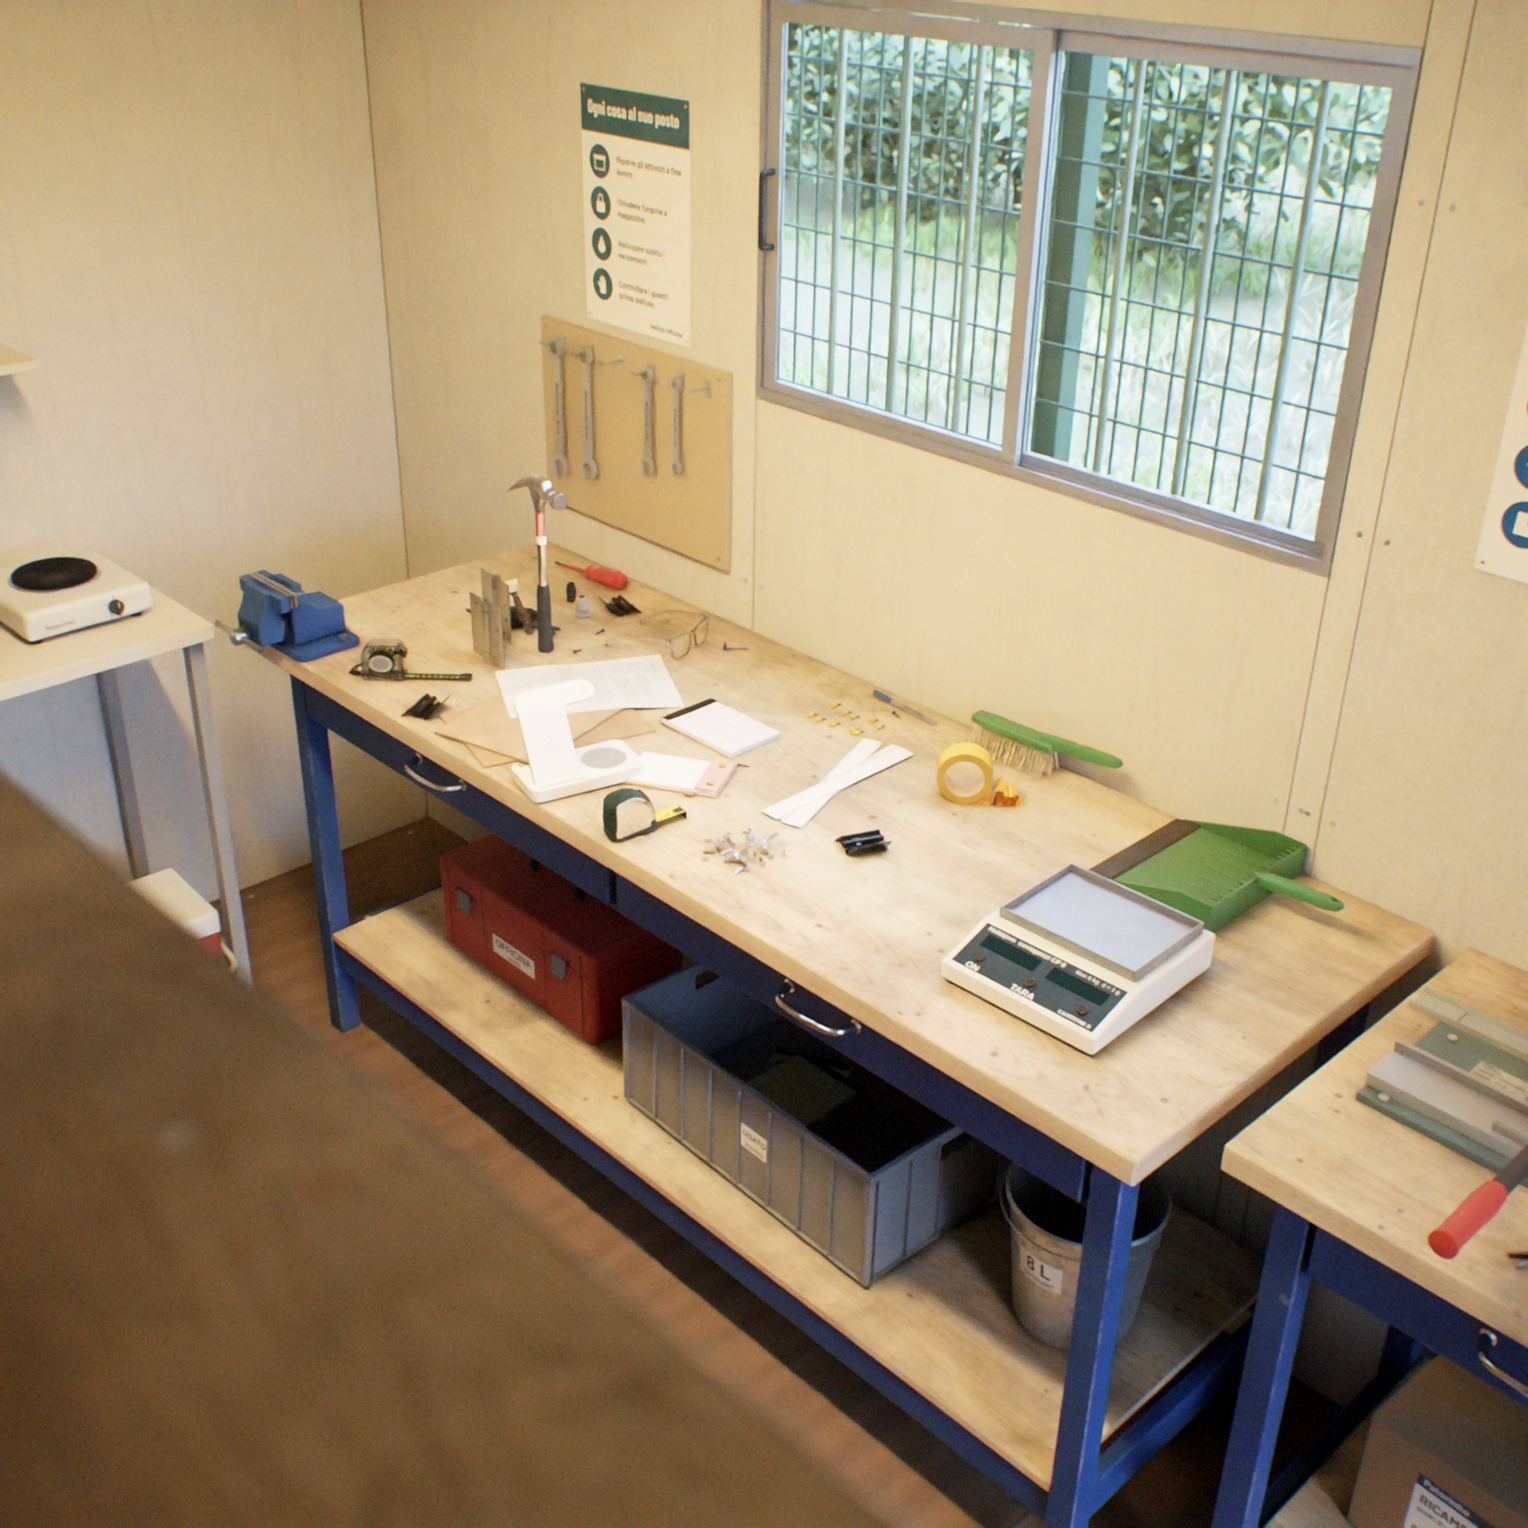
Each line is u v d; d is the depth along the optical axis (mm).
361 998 3727
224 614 3811
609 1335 266
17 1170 296
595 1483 242
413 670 3071
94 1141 302
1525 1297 1790
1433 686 2289
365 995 3737
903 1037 2192
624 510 3407
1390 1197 1919
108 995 340
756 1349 2884
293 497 3830
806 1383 2823
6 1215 286
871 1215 2602
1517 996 2262
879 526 2937
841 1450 2707
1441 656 2268
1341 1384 2787
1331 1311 2754
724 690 3025
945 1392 2497
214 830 3436
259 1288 273
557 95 3191
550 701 2683
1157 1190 2573
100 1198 290
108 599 3182
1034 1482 2397
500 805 2850
